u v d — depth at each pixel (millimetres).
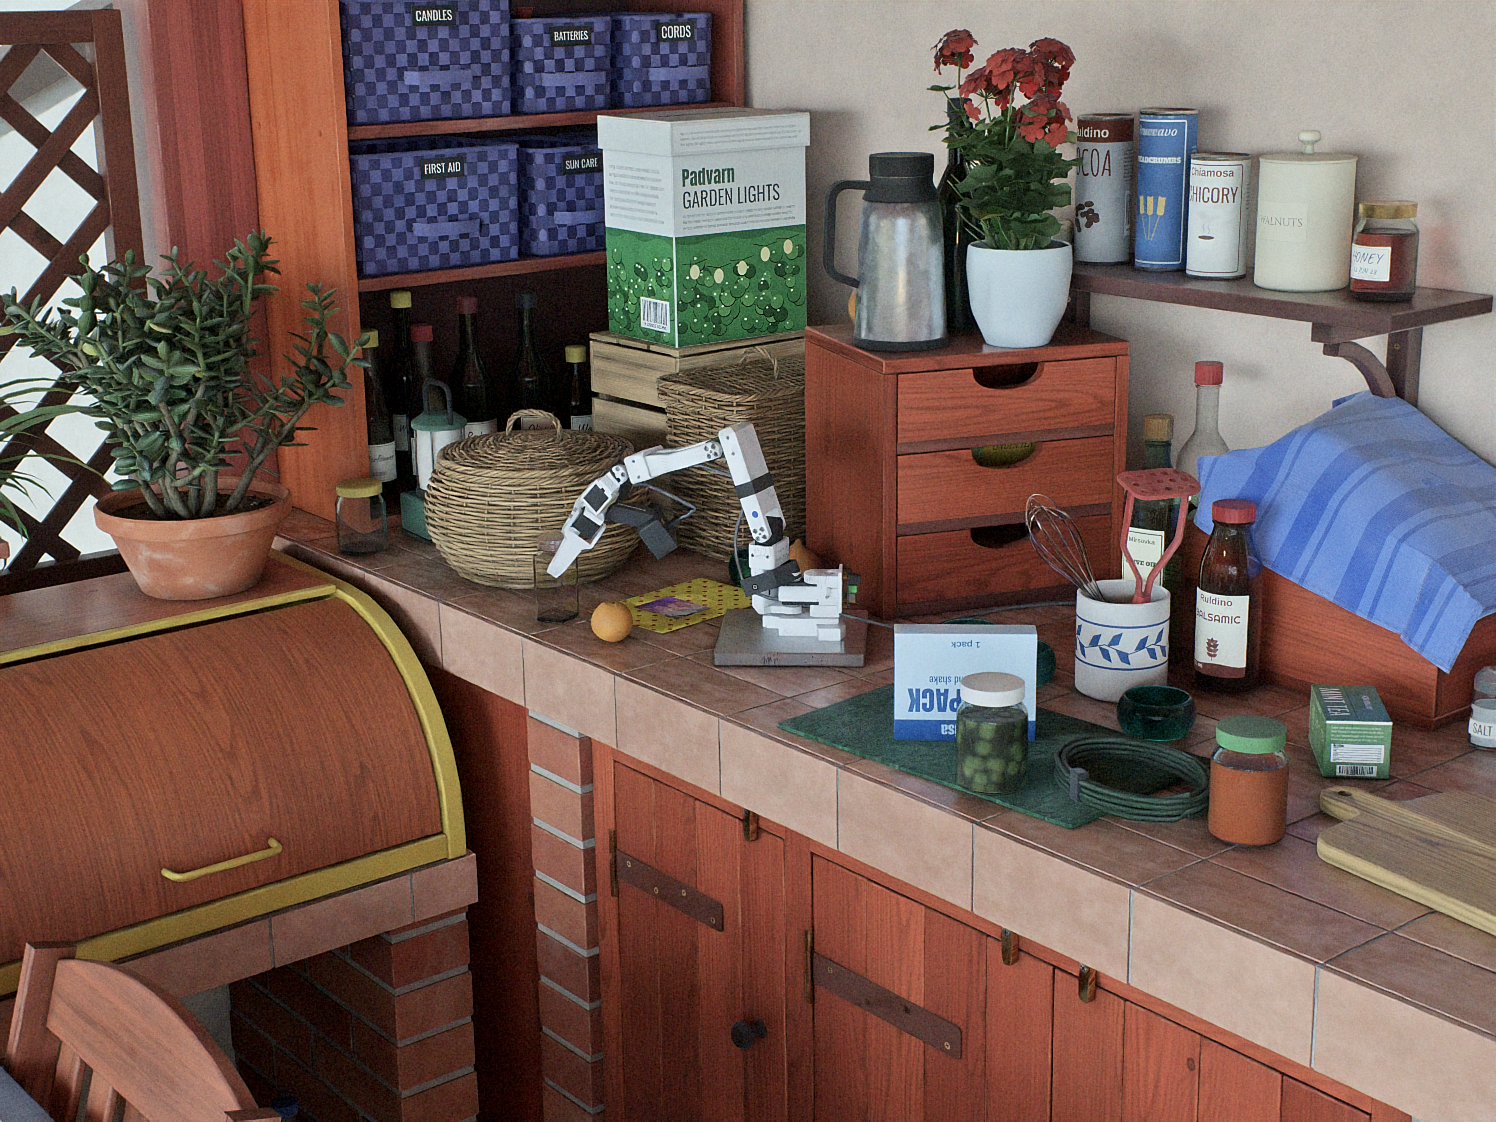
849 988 2351
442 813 2797
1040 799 2122
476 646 2774
